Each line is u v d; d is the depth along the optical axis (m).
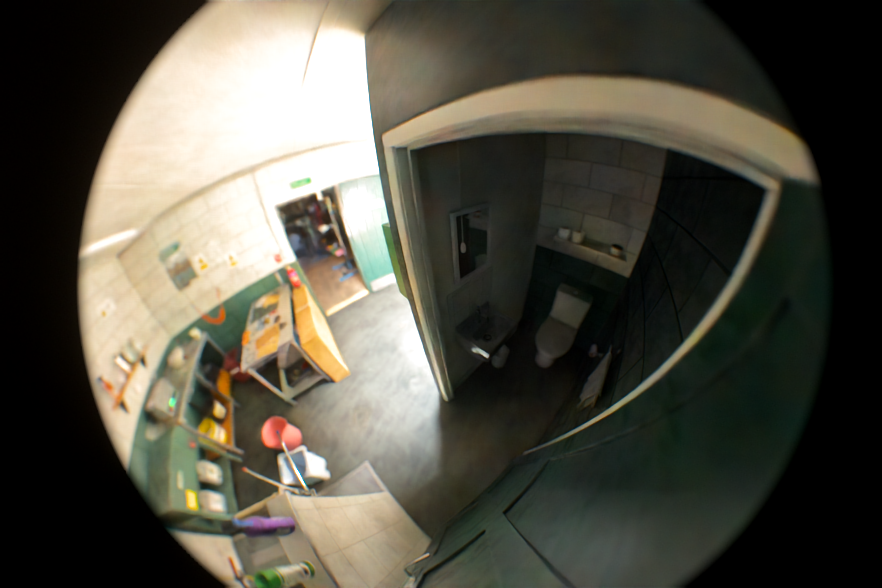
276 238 1.772
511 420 1.440
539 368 1.861
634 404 0.260
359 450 1.206
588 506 0.147
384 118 0.427
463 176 0.810
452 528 0.560
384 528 0.482
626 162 0.897
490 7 0.103
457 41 0.179
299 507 0.257
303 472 0.877
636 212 1.019
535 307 2.263
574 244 1.412
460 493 0.945
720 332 0.104
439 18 0.152
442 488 0.983
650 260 0.797
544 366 1.837
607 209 1.190
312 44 0.204
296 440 1.098
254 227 1.509
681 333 0.302
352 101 0.770
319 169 1.860
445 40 0.187
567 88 0.149
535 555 0.102
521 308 2.331
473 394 1.700
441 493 0.947
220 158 0.552
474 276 1.212
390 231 0.774
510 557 0.127
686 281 0.348
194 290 1.010
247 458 0.776
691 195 0.355
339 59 0.341
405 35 0.211
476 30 0.148
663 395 0.180
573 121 0.201
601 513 0.110
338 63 0.364
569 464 0.354
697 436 0.070
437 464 1.155
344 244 5.643
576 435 0.461
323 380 1.792
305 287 2.208
